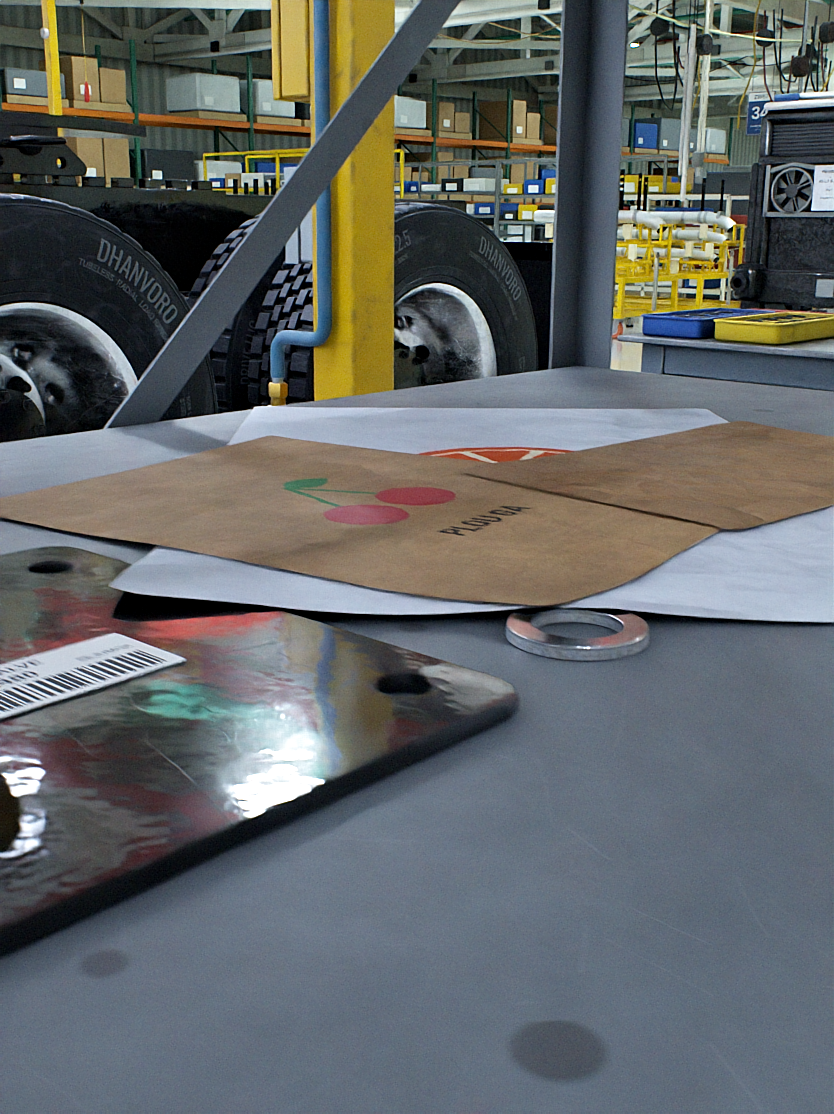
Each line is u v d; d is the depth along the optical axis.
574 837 0.232
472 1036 0.175
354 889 0.213
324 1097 0.163
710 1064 0.170
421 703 0.282
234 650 0.315
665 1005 0.182
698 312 2.585
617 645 0.325
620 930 0.201
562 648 0.324
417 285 3.537
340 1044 0.173
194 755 0.254
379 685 0.296
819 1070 0.169
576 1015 0.180
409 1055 0.171
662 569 0.405
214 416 0.717
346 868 0.220
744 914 0.206
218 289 0.714
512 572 0.396
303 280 3.358
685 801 0.246
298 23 1.390
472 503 0.491
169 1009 0.180
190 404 3.000
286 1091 0.164
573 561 0.409
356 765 0.250
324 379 1.474
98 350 2.850
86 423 3.016
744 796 0.249
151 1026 0.177
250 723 0.270
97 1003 0.182
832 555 0.422
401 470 0.554
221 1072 0.167
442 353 3.928
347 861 0.222
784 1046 0.173
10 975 0.188
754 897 0.212
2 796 0.235
